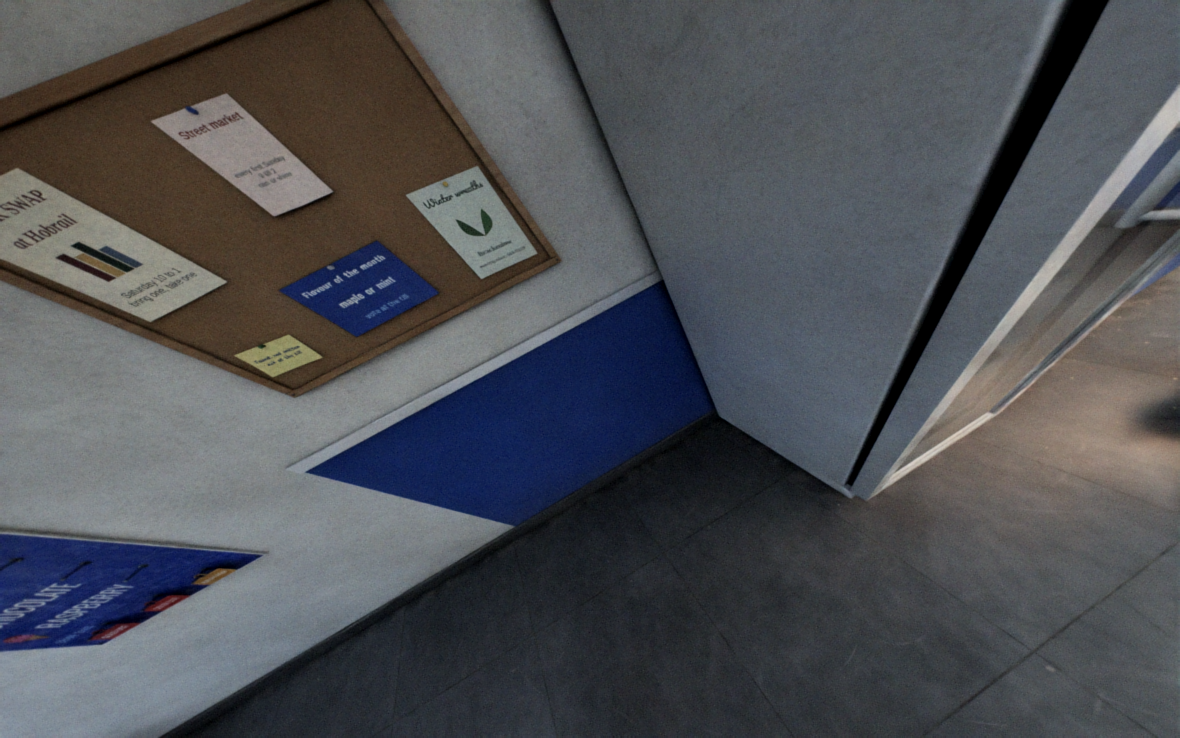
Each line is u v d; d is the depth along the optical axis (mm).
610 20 384
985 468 908
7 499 535
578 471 1241
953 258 309
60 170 360
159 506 648
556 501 1314
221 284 470
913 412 488
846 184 321
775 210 407
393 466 839
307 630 1140
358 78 408
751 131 354
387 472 843
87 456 545
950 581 759
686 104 390
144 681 950
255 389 589
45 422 495
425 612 1237
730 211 466
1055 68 194
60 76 324
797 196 370
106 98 344
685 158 456
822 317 484
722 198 459
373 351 620
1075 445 870
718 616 877
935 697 640
